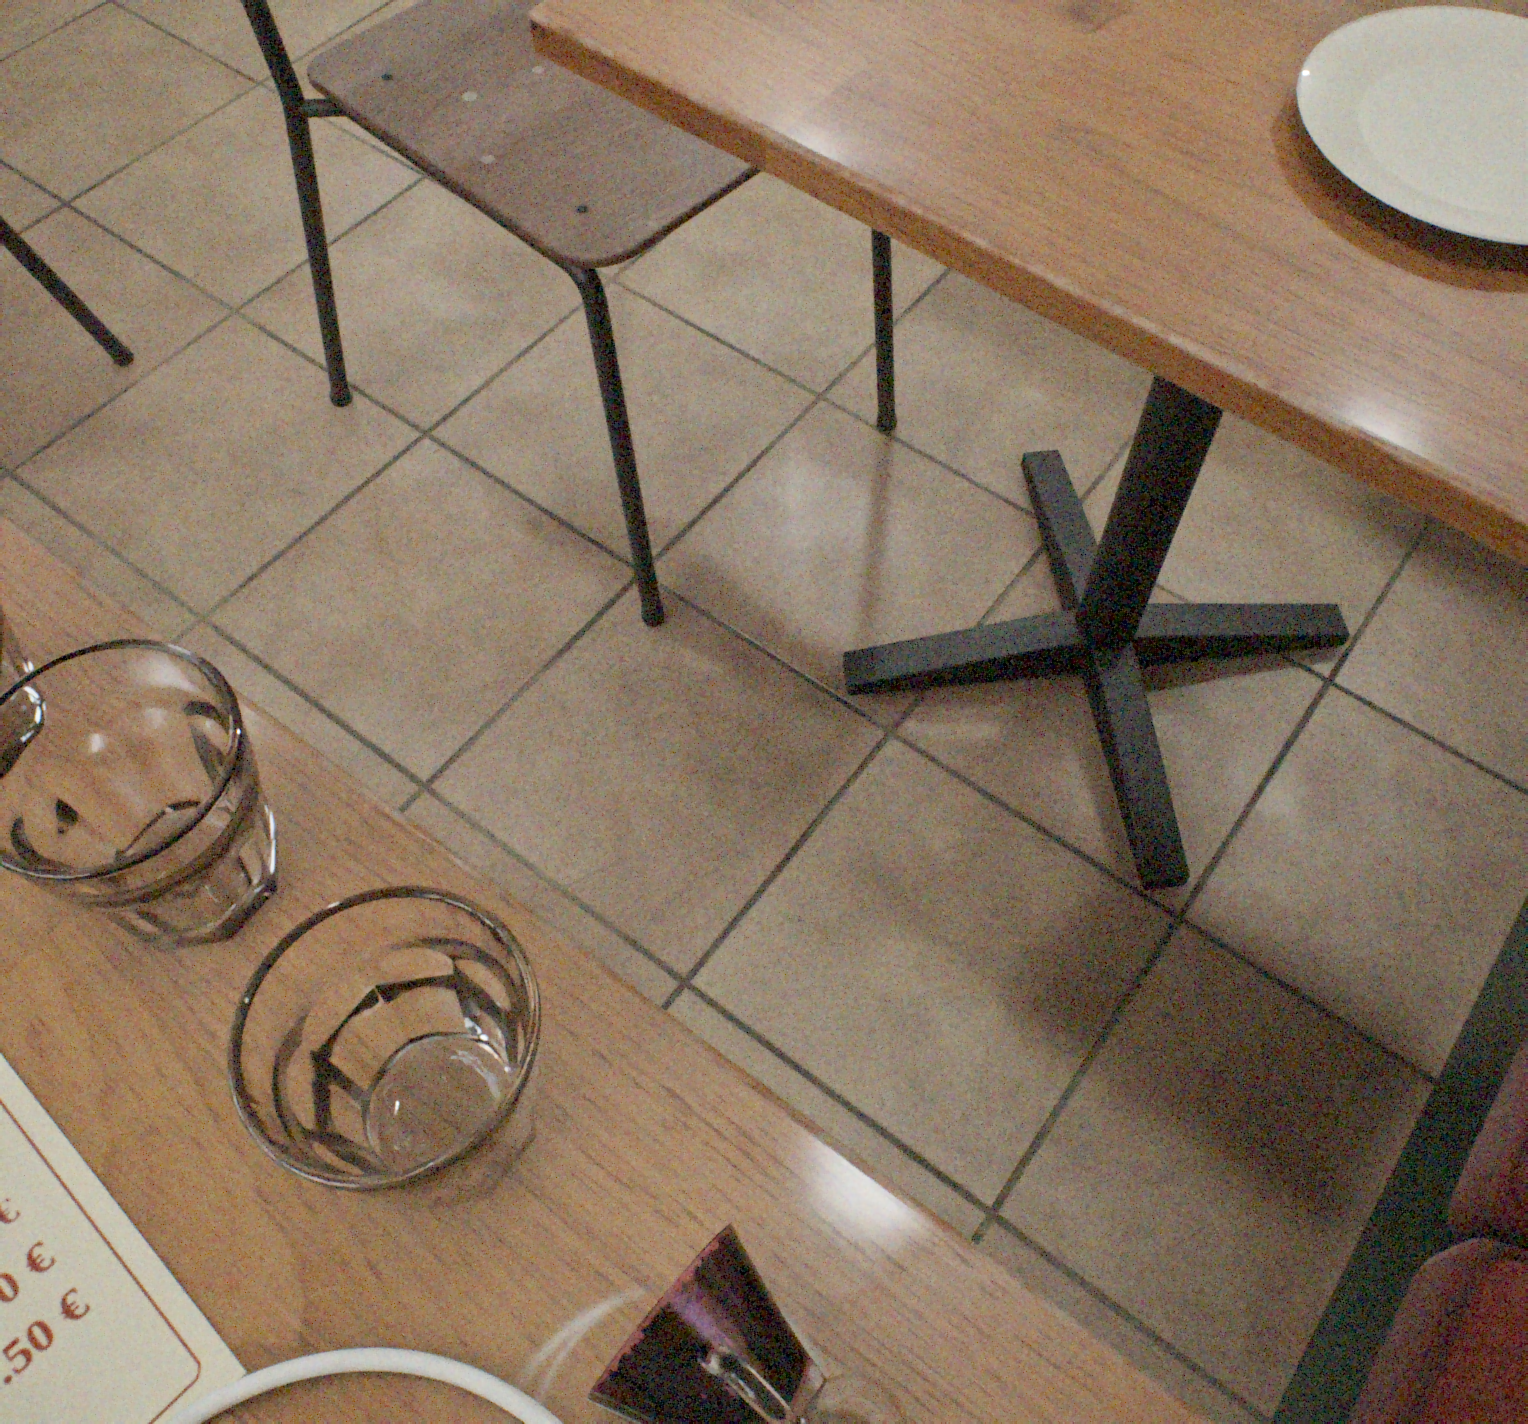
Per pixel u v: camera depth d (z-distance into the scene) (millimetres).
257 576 1503
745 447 1611
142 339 1694
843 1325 418
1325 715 1422
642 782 1370
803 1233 432
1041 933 1289
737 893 1307
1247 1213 1156
